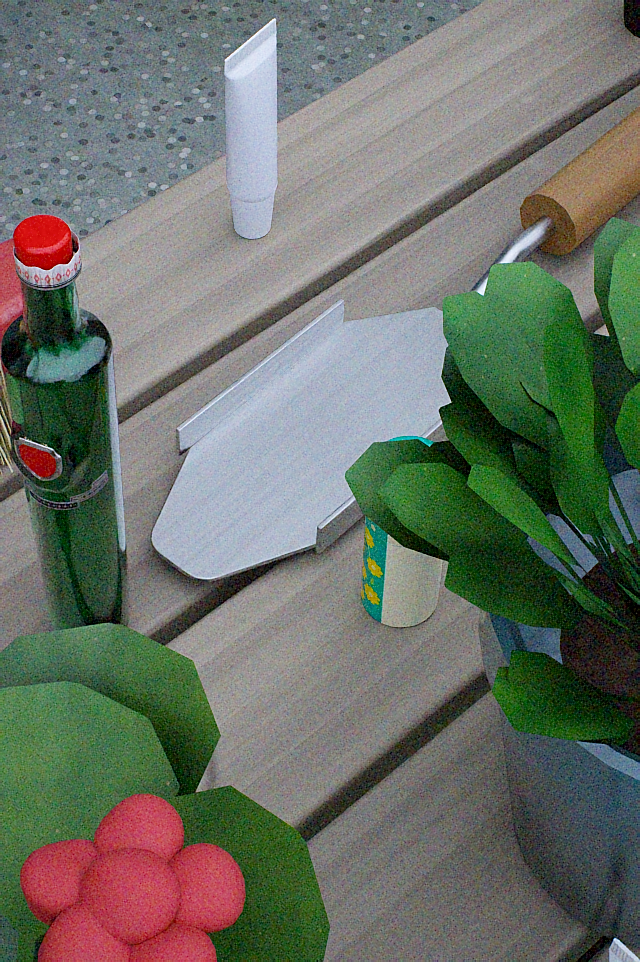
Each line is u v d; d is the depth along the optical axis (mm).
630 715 483
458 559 430
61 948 299
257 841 334
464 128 759
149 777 356
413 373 668
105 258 708
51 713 364
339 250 713
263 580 616
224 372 673
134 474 643
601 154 709
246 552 613
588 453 455
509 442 471
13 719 365
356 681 592
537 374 472
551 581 450
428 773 572
